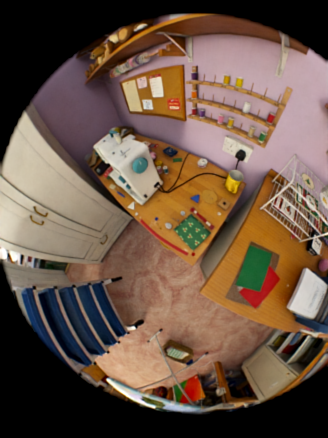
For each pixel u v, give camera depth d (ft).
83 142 2.037
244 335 2.571
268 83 0.539
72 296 1.172
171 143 2.517
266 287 1.001
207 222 1.707
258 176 1.821
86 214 2.135
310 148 0.817
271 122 0.865
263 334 2.474
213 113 1.322
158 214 1.786
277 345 1.753
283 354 1.132
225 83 0.730
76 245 2.085
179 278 3.547
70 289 1.236
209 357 2.153
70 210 1.629
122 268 3.564
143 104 1.666
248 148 1.408
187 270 3.659
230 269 1.110
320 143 0.659
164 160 2.233
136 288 3.320
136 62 0.485
